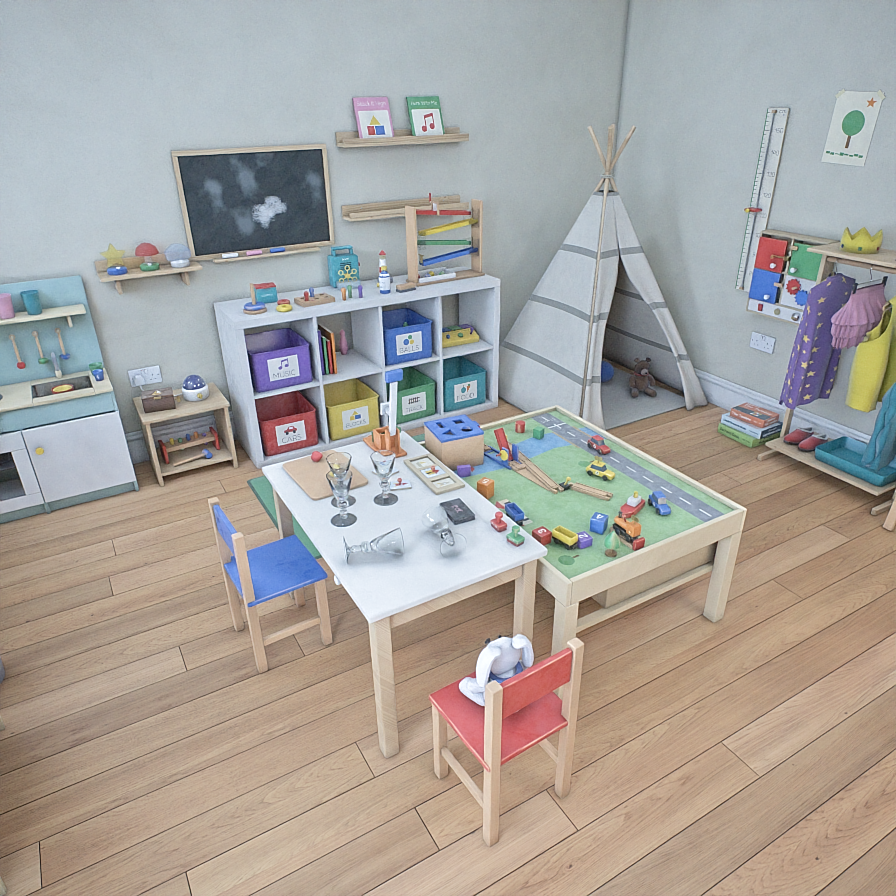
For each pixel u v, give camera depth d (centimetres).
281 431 351.5
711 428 385.3
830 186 324.9
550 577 199.7
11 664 231.9
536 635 240.9
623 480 246.2
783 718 207.9
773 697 215.1
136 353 338.1
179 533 299.9
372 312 357.2
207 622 249.1
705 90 369.7
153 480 341.6
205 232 331.0
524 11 369.0
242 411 348.1
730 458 354.0
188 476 344.7
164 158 311.1
